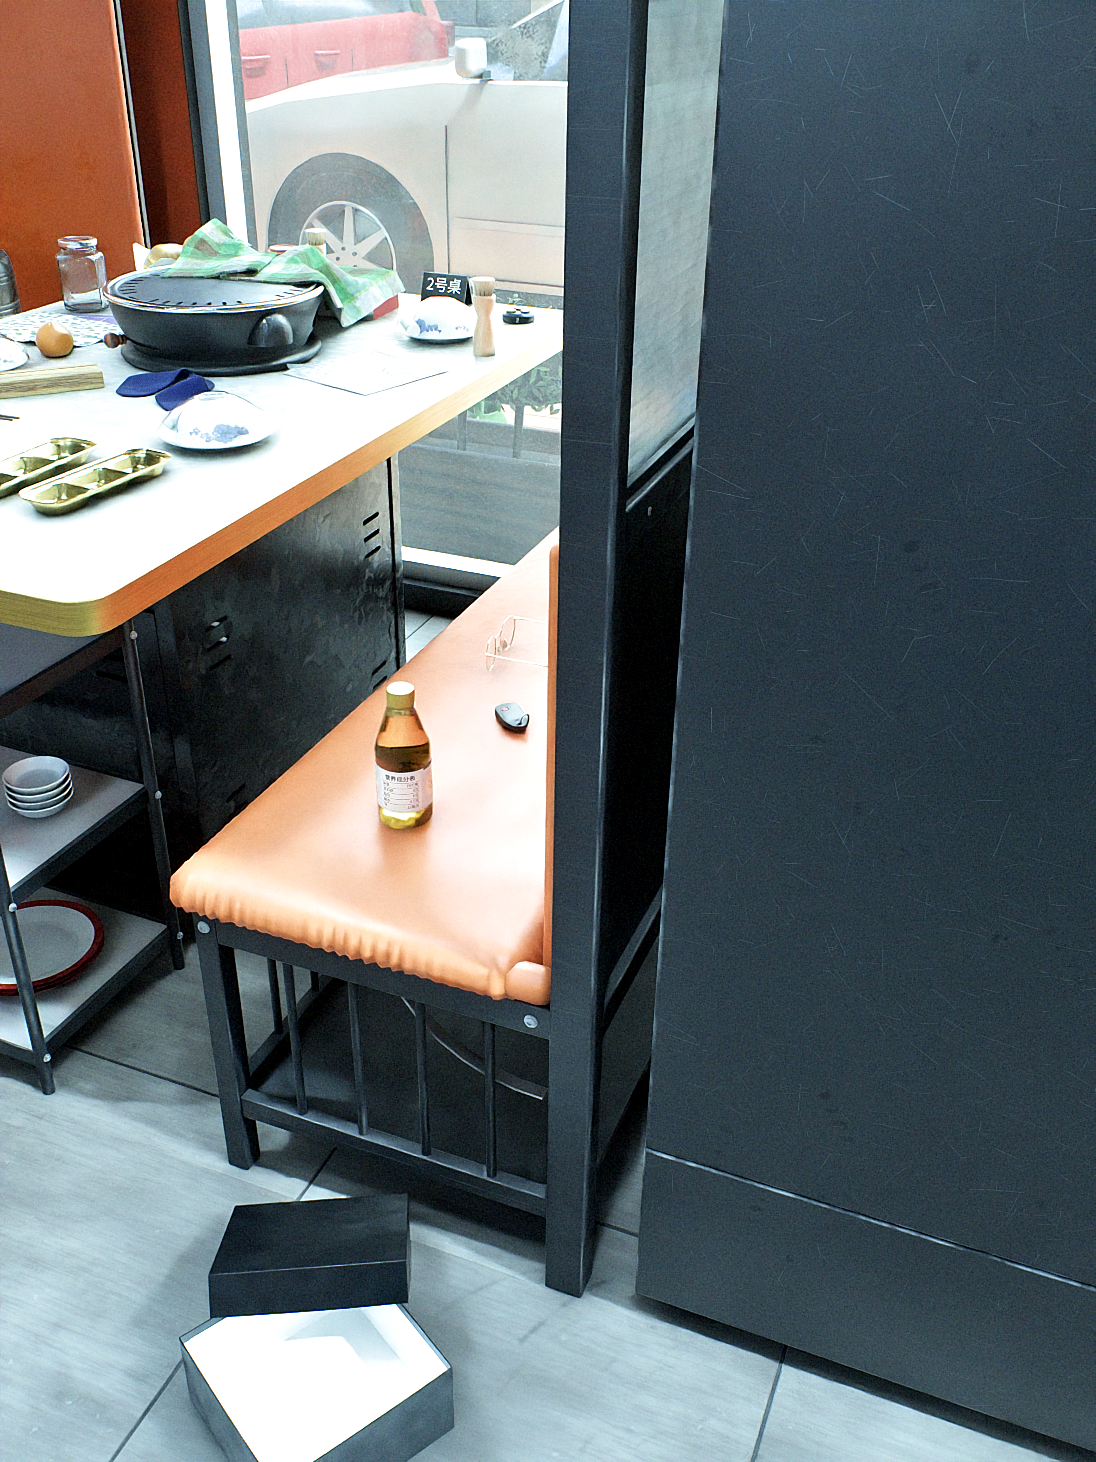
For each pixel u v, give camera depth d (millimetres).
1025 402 926
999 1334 1335
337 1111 1653
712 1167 1379
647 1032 1782
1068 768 1036
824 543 1027
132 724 1969
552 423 4422
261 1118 1648
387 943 1411
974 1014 1172
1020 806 1066
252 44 6714
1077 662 996
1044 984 1132
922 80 860
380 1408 1428
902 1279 1350
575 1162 1445
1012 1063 1181
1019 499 957
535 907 1444
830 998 1223
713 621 1092
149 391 2012
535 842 1537
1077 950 1106
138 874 2118
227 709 2023
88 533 1537
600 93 932
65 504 1568
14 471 1699
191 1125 1769
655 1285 1496
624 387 1045
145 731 1833
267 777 2172
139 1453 1383
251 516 1611
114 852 2116
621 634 1212
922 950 1162
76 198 2738
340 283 2378
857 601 1038
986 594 998
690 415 1303
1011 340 911
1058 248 875
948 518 982
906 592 1020
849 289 935
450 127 4707
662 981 1288
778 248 940
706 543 1063
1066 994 1129
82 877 2235
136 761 1939
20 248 2844
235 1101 1645
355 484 2247
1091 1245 1241
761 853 1178
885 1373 1422
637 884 1455
